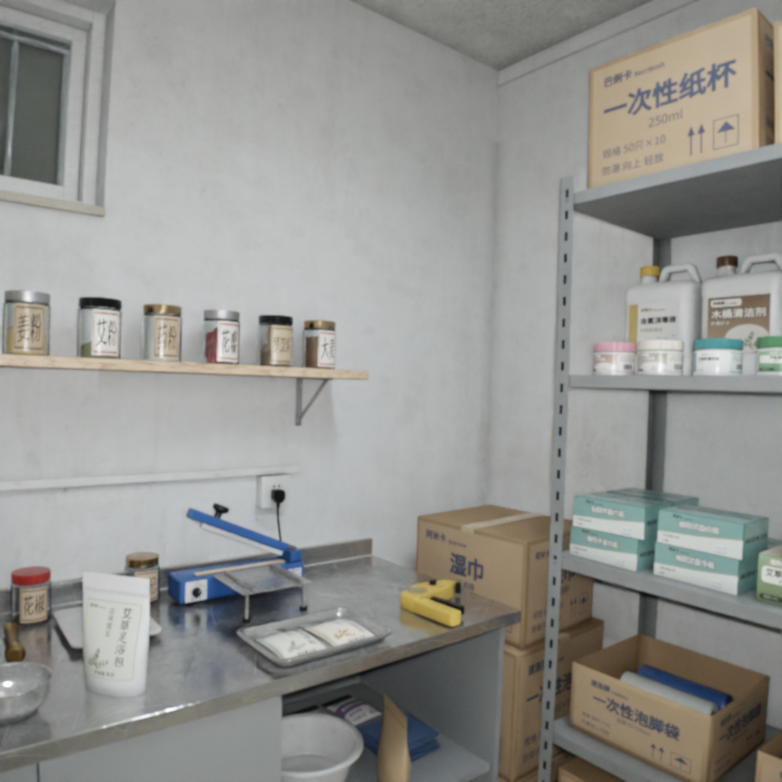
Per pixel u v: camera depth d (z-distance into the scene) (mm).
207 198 1600
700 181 1258
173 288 1554
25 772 857
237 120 1642
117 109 1454
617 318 1870
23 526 1361
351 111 1862
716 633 1622
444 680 1642
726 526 1219
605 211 1503
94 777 917
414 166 2018
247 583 1375
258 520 1717
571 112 2003
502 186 2230
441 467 2130
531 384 2119
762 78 1194
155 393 1535
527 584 1621
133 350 1499
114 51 1443
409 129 2001
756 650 1542
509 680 1600
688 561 1278
